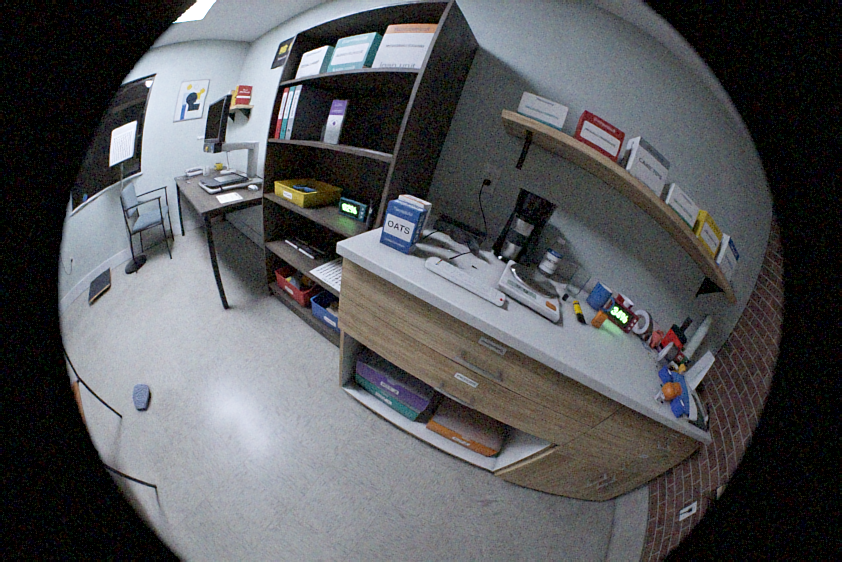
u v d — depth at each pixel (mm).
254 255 1747
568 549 396
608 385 360
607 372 398
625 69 306
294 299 1330
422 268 536
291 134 785
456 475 841
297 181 1124
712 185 277
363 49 520
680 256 535
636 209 601
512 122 551
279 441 728
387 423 1004
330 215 960
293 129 776
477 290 498
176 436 425
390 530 547
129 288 727
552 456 567
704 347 517
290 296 1342
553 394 467
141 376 467
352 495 648
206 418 610
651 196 410
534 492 774
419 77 477
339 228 866
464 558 450
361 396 977
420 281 485
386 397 943
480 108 724
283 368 1048
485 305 483
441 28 358
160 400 484
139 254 1013
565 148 543
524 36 449
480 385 556
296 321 1348
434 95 586
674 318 630
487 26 479
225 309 1171
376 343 665
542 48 454
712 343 469
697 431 212
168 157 954
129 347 492
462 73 623
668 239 553
